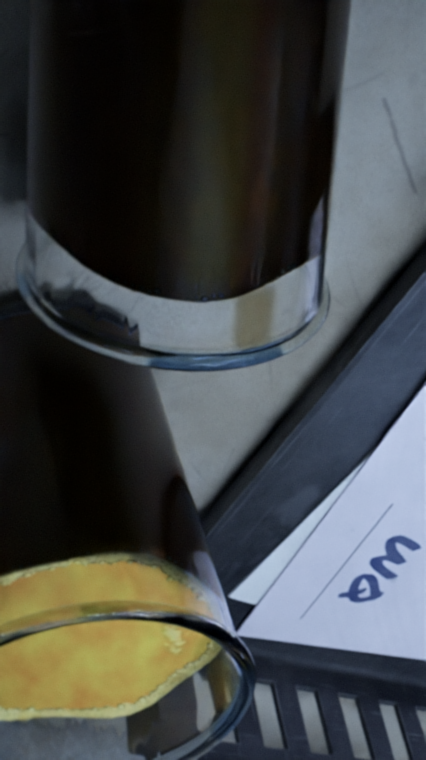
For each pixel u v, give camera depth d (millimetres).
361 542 440
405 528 442
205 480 395
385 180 325
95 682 285
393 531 441
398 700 521
